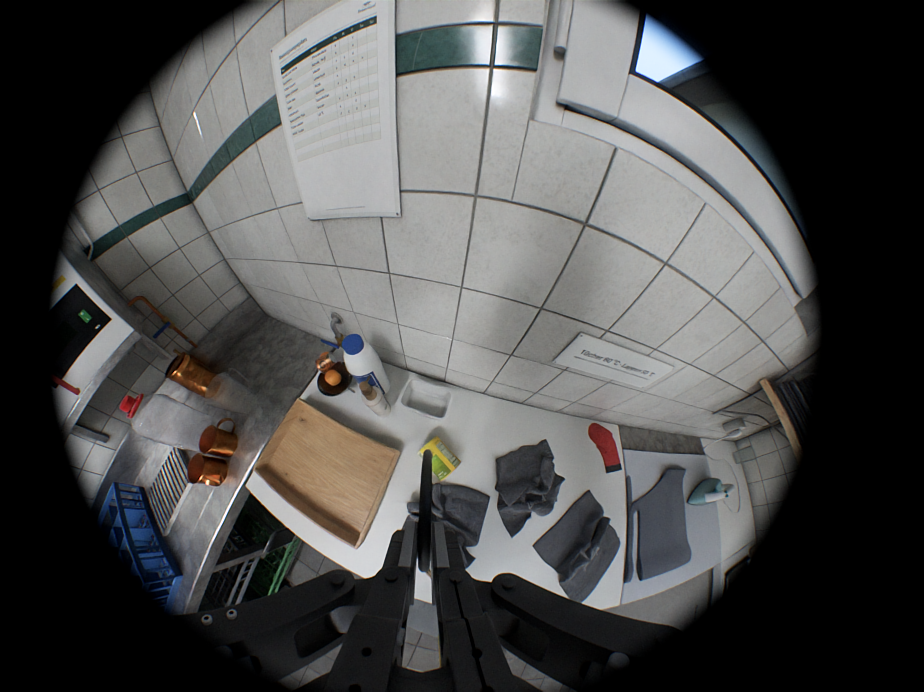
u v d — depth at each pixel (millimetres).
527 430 484
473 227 212
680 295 137
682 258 109
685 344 173
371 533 287
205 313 478
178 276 324
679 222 88
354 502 330
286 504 292
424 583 210
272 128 130
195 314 431
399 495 360
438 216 214
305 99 99
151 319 245
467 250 243
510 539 280
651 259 136
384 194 202
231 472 299
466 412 528
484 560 248
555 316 268
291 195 231
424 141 143
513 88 77
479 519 319
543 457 404
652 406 326
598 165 102
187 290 376
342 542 259
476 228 211
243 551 230
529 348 346
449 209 202
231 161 171
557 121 118
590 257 178
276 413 465
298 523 267
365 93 99
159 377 286
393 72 80
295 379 562
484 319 331
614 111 70
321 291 438
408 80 88
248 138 136
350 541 244
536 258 212
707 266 90
